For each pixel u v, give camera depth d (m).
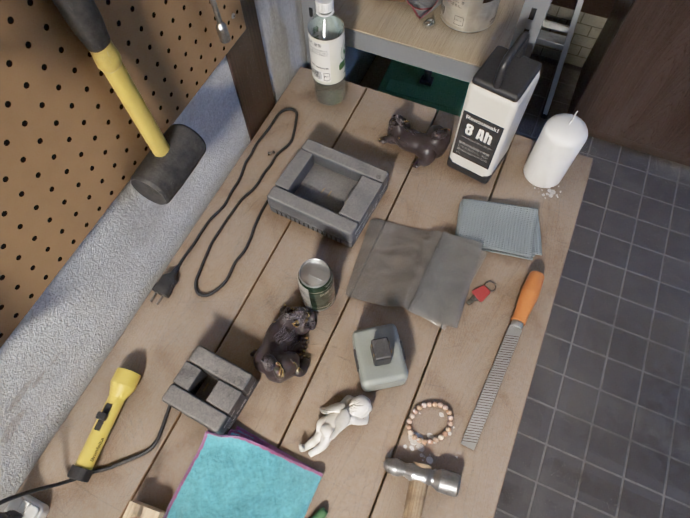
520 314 0.759
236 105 0.867
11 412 0.629
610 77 1.721
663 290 1.718
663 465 1.470
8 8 0.418
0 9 0.412
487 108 0.745
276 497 0.664
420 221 0.862
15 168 0.480
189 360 0.703
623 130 1.880
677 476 1.456
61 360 0.682
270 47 0.904
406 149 0.906
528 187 0.890
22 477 0.696
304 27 0.995
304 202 0.822
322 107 0.982
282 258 0.834
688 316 1.675
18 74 0.448
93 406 0.730
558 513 1.419
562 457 1.484
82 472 0.661
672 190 1.900
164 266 0.840
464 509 0.662
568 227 0.852
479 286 0.806
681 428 1.516
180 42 0.636
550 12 2.044
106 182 0.603
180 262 0.821
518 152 0.925
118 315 0.768
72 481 0.679
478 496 0.669
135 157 0.636
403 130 0.901
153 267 0.810
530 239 0.829
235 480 0.674
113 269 0.715
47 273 0.568
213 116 0.812
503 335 0.768
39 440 0.700
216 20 0.646
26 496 0.662
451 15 0.927
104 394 0.738
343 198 0.860
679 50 1.550
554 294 0.798
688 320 1.668
